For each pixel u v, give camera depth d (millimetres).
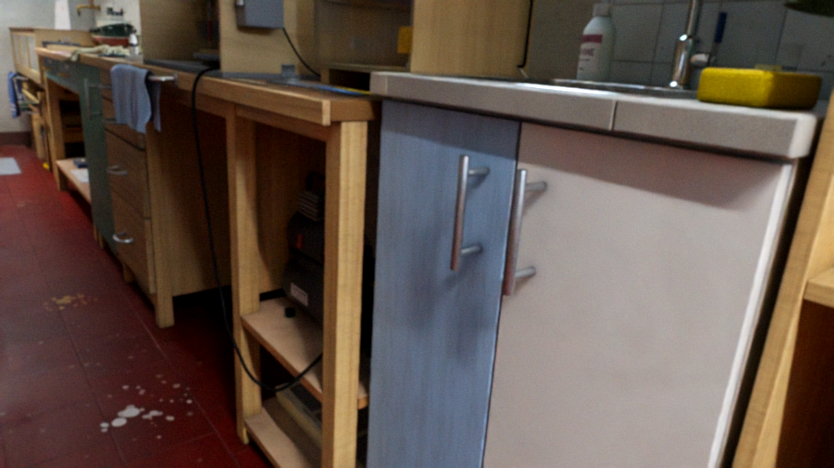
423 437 836
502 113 609
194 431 1349
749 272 450
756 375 470
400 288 831
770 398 463
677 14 979
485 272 686
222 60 1113
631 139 515
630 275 533
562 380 615
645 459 547
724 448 506
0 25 4341
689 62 873
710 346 482
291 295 1197
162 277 1781
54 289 2049
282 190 1229
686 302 494
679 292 498
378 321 890
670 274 502
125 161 1795
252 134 1129
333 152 821
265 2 1089
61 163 3227
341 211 832
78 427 1336
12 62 4446
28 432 1309
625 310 542
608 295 555
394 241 827
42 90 4614
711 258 472
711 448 494
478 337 712
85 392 1469
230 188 1163
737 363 473
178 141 1706
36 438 1291
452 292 740
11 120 4539
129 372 1570
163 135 1675
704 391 492
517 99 589
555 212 592
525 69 1060
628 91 862
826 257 450
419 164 758
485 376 711
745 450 484
